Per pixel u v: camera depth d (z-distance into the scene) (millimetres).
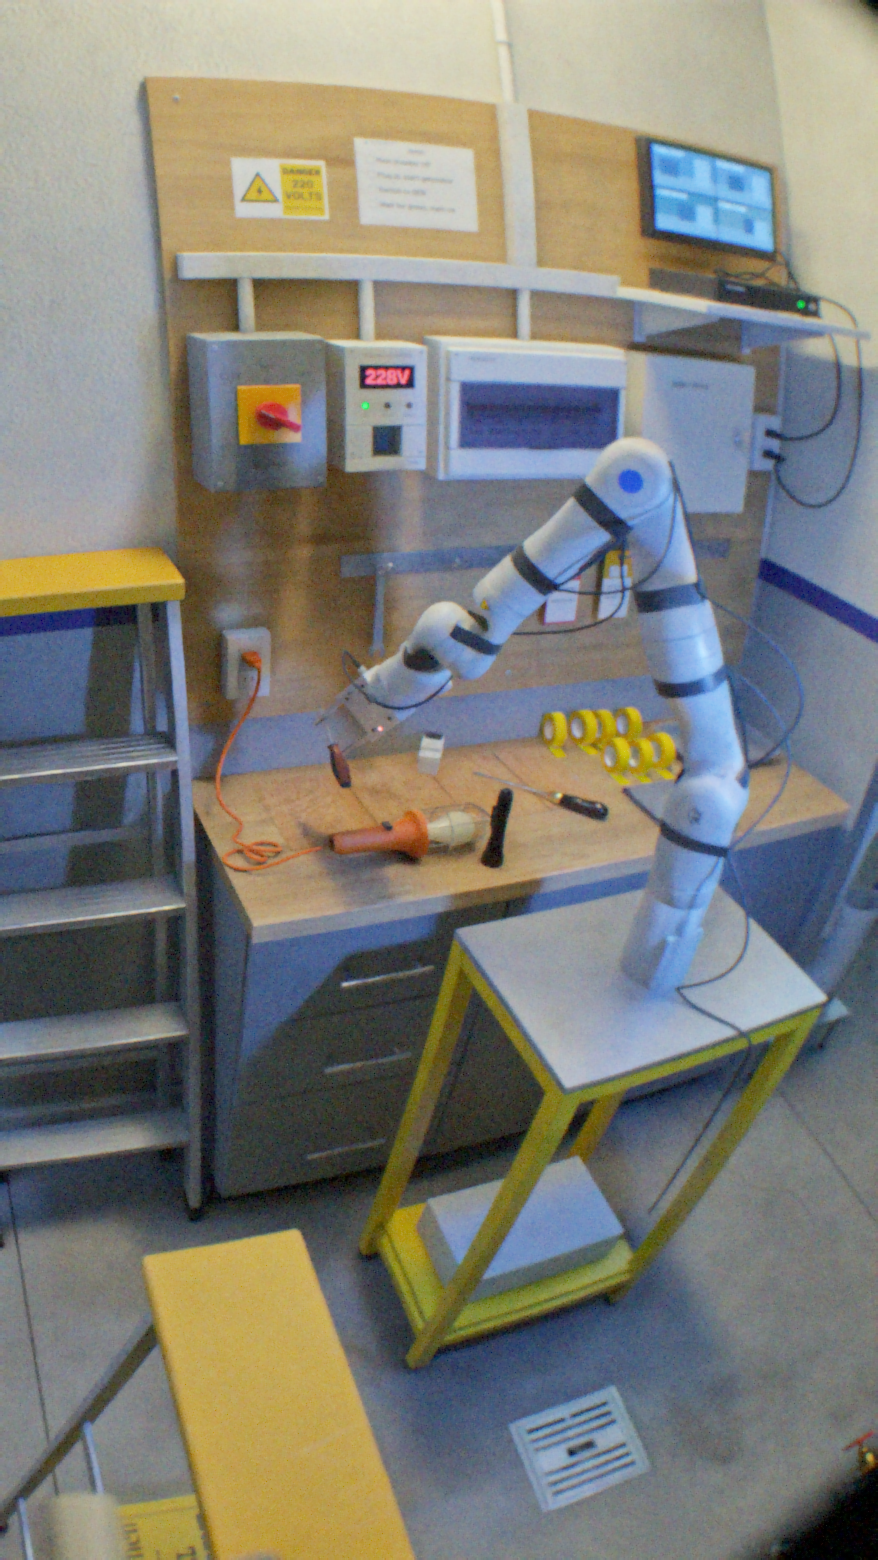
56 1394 1534
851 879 1689
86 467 1501
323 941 1479
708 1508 1007
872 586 1379
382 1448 1331
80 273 1349
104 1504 225
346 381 1363
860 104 983
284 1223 1842
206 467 1424
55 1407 1508
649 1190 1722
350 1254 1745
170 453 1500
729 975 1135
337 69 1193
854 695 1470
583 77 1186
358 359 1346
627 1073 1035
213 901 1668
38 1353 1622
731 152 1232
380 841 1490
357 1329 1581
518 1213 1176
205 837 1655
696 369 1390
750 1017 1058
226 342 1309
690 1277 1493
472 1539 1111
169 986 2050
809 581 1553
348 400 1378
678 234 1266
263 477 1415
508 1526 1116
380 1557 522
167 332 1392
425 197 1294
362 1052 1627
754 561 1659
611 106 1212
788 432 1515
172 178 1269
